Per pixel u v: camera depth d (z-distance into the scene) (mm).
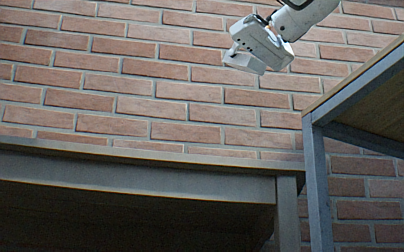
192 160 1234
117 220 1473
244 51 2060
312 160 1059
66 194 1349
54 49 1893
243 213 1447
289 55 1563
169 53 1982
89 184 1174
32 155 1186
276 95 1963
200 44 2035
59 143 1190
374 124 1170
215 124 1842
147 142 1745
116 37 1981
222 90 1933
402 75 1044
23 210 1429
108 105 1801
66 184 1162
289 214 1216
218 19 2127
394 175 1848
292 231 1191
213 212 1437
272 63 1578
